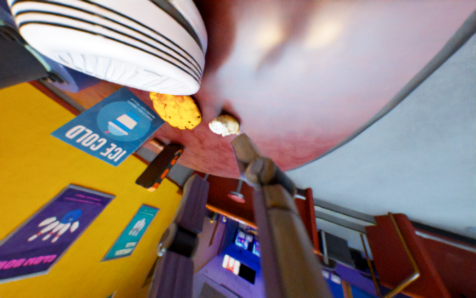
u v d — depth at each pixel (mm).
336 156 1470
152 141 362
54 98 891
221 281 5327
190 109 179
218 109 182
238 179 2816
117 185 1430
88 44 51
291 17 86
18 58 151
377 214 2195
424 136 973
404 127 974
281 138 182
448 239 1773
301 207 2279
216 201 2546
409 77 88
